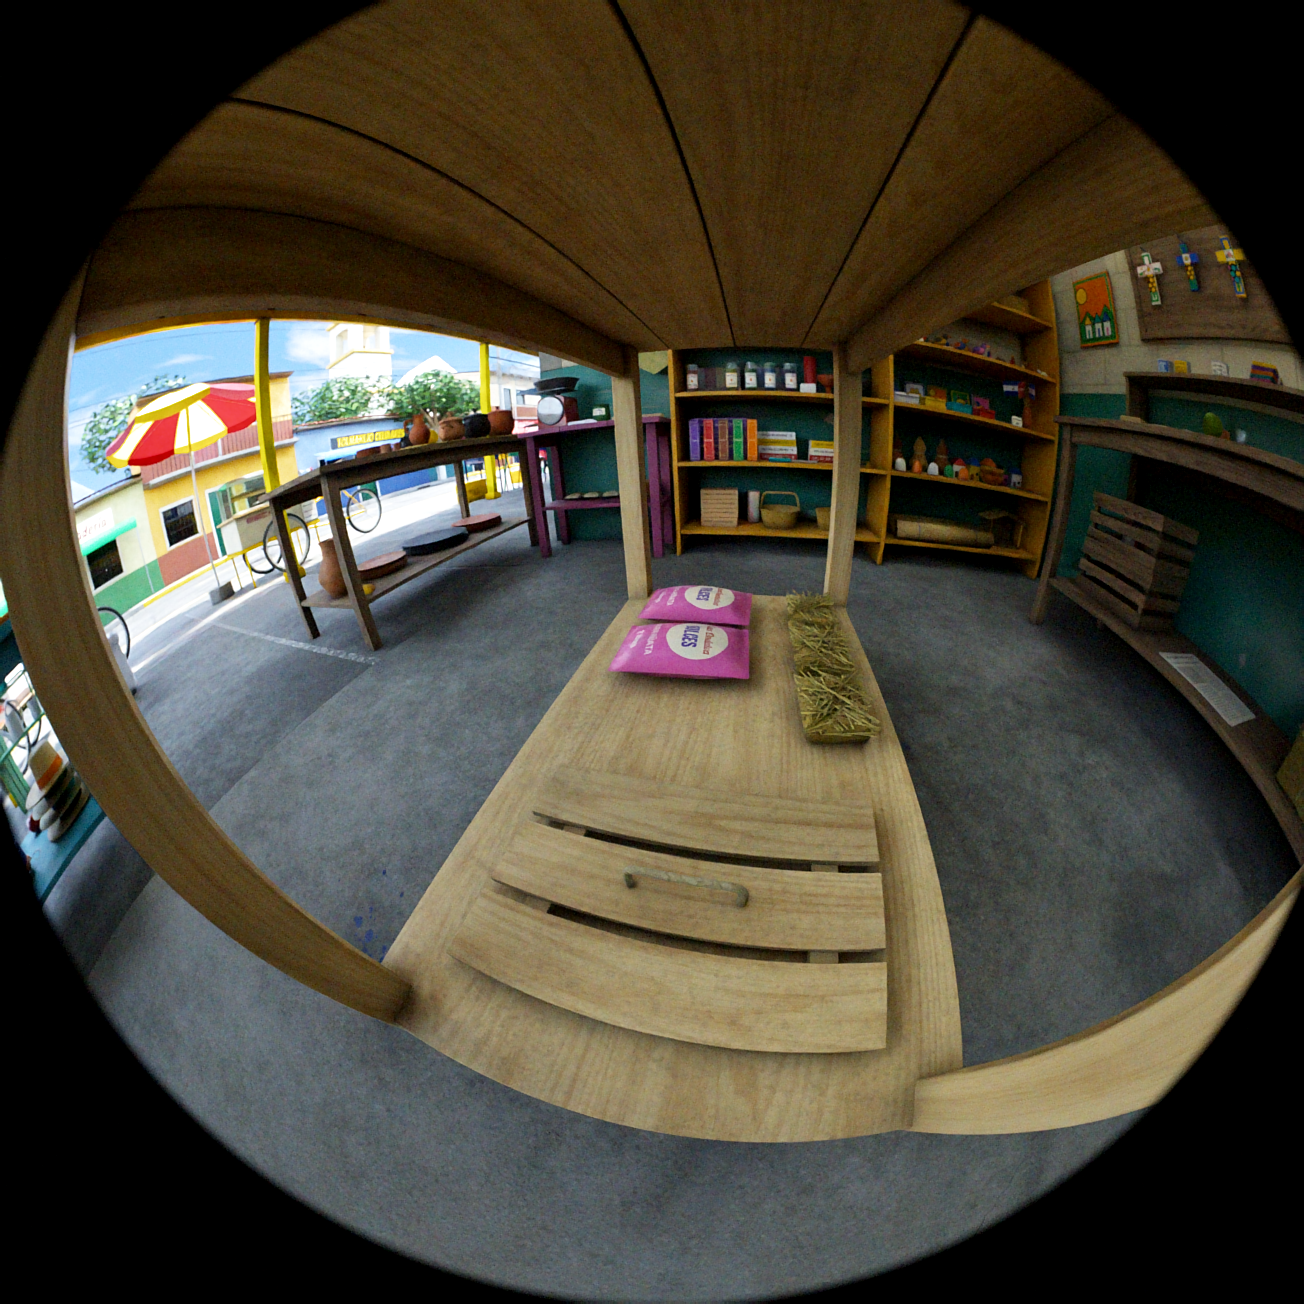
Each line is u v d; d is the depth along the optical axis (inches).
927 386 64.75
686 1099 5.26
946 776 25.81
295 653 50.33
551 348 17.18
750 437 72.11
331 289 5.20
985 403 61.56
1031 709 30.44
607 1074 6.02
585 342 20.80
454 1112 6.35
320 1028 7.66
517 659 47.06
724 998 7.89
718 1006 7.67
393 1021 6.13
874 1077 4.82
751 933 9.85
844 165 4.67
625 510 33.77
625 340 25.41
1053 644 41.03
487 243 8.51
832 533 31.14
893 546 83.70
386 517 228.25
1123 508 27.08
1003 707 31.74
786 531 77.14
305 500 50.48
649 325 21.91
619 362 26.92
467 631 54.95
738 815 14.41
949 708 33.24
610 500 83.45
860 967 8.03
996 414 62.29
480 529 85.80
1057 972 8.53
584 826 14.31
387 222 5.22
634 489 32.74
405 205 4.82
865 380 61.14
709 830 13.86
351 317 93.53
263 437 75.07
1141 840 12.19
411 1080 7.29
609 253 11.10
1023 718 29.58
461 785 28.46
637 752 19.14
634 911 10.86
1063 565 57.34
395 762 30.18
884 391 61.09
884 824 13.72
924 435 70.35
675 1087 5.65
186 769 21.78
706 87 2.54
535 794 16.63
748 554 81.77
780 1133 3.81
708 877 11.98
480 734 34.43
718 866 12.36
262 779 24.75
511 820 15.19
